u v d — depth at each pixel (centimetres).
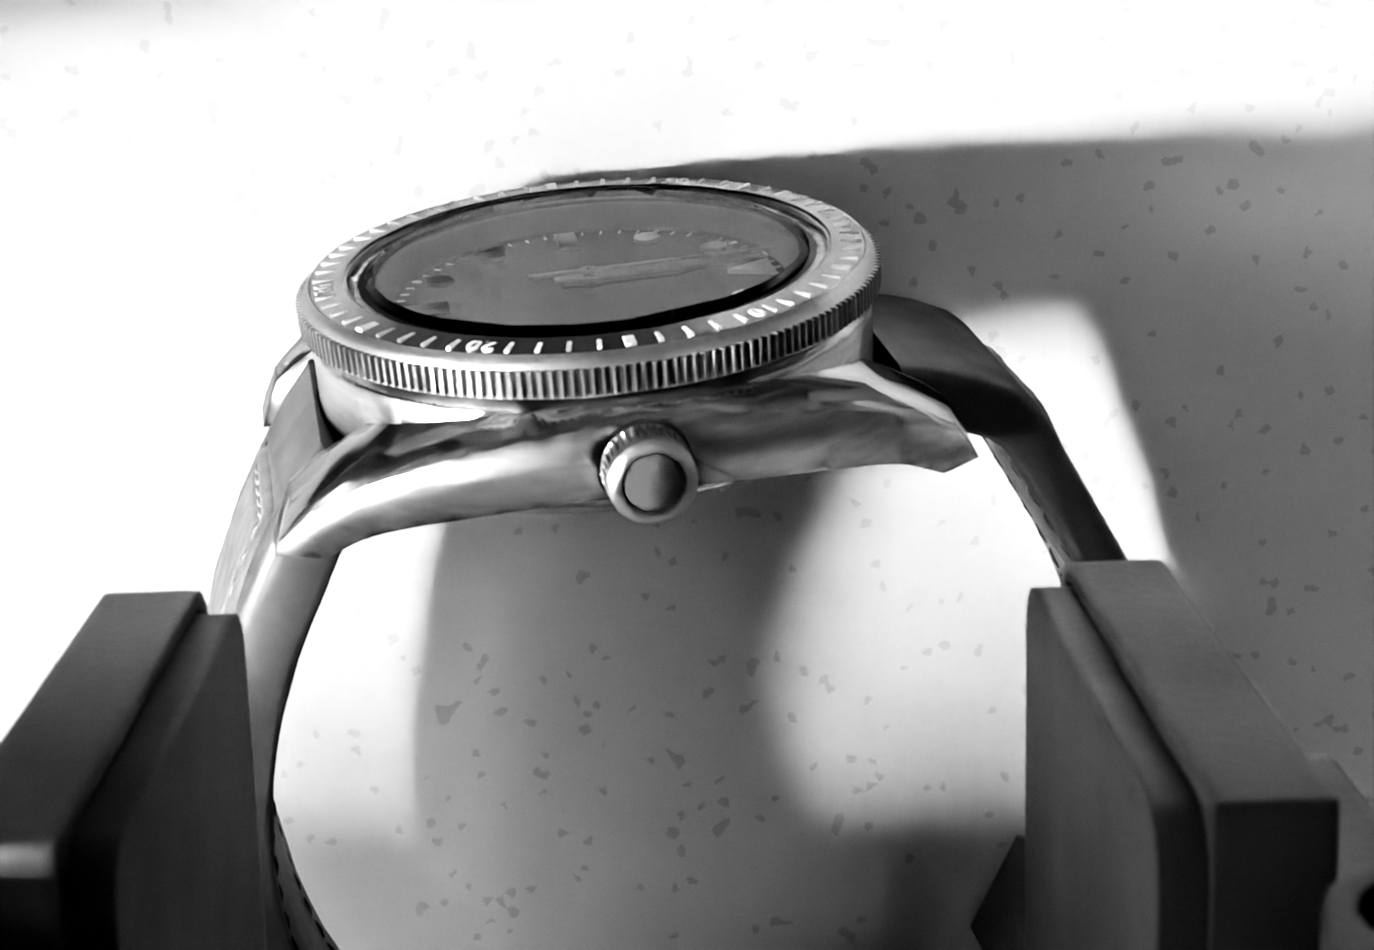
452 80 20.1
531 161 20.3
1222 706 11.8
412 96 20.1
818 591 21.5
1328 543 21.8
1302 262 21.2
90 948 10.8
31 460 20.5
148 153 20.0
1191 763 11.1
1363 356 21.4
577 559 21.2
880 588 21.5
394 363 16.9
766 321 16.9
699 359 16.6
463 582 21.1
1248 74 20.7
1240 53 20.7
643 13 20.1
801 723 21.8
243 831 14.2
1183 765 11.2
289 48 19.9
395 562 21.0
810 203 19.1
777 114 20.4
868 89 20.4
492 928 22.0
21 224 20.0
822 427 17.0
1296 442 21.6
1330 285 21.2
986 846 22.2
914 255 20.8
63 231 20.1
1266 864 10.7
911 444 17.4
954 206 20.7
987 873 22.3
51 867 10.6
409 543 21.0
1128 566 14.0
